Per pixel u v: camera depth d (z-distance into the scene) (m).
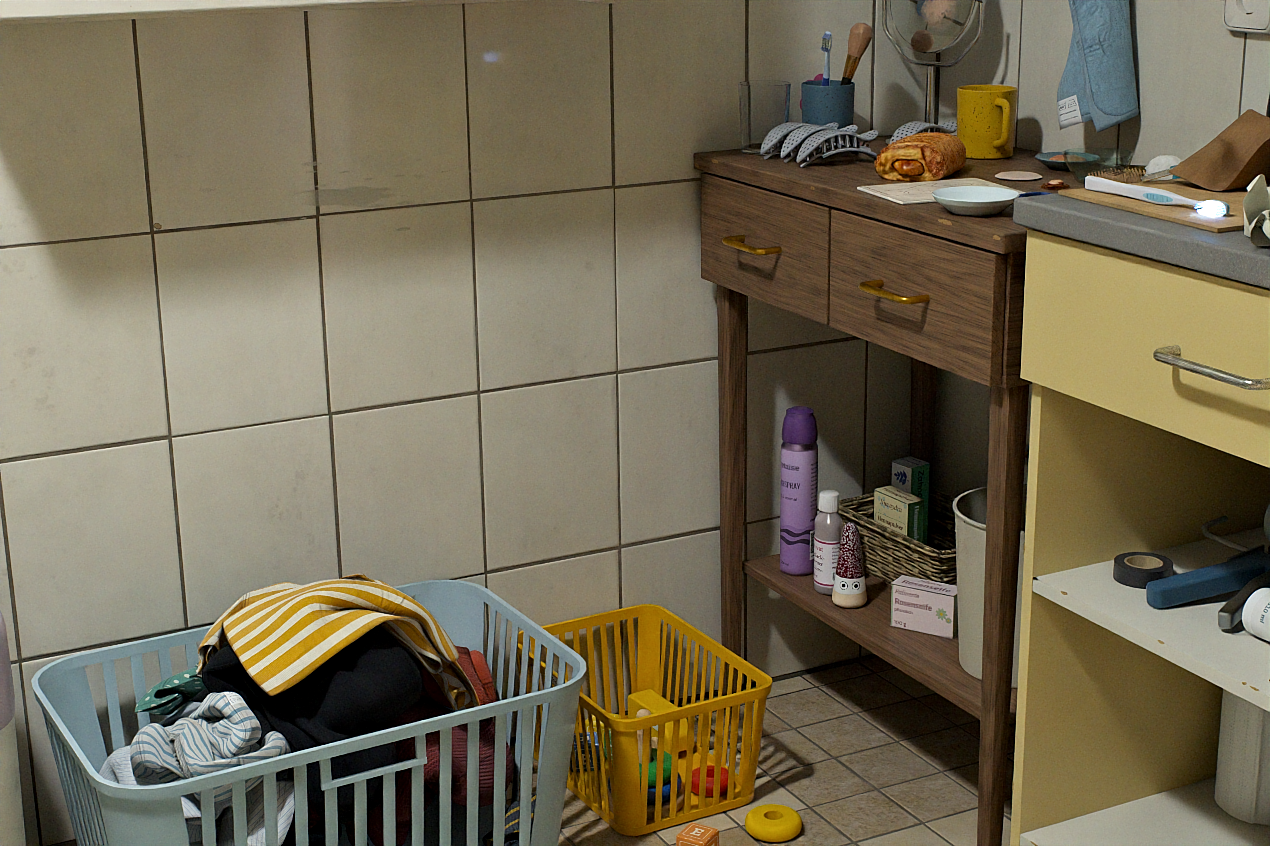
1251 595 1.873
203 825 1.981
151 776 2.091
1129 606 1.963
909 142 2.289
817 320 2.310
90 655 2.272
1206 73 2.218
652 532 2.654
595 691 2.644
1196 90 2.236
